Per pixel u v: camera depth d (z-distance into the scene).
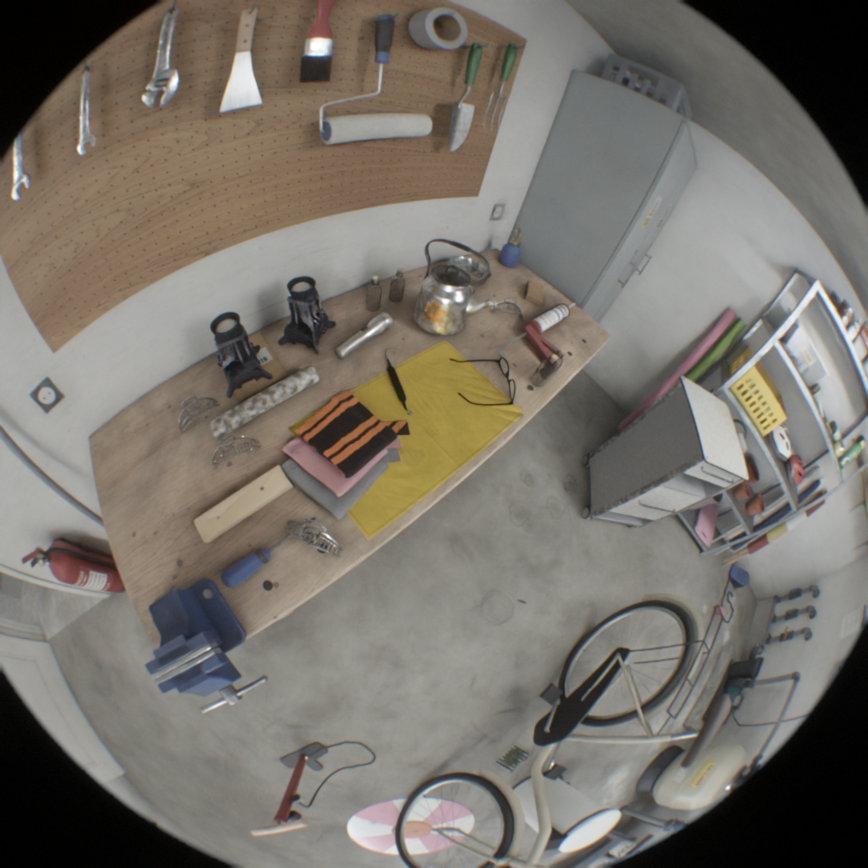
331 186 0.512
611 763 0.646
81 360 0.347
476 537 1.406
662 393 1.587
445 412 0.661
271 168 0.394
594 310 1.334
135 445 0.476
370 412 0.616
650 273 1.411
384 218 0.704
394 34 0.241
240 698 0.263
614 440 1.453
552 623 1.205
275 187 0.433
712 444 0.843
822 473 0.678
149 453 0.478
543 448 1.747
